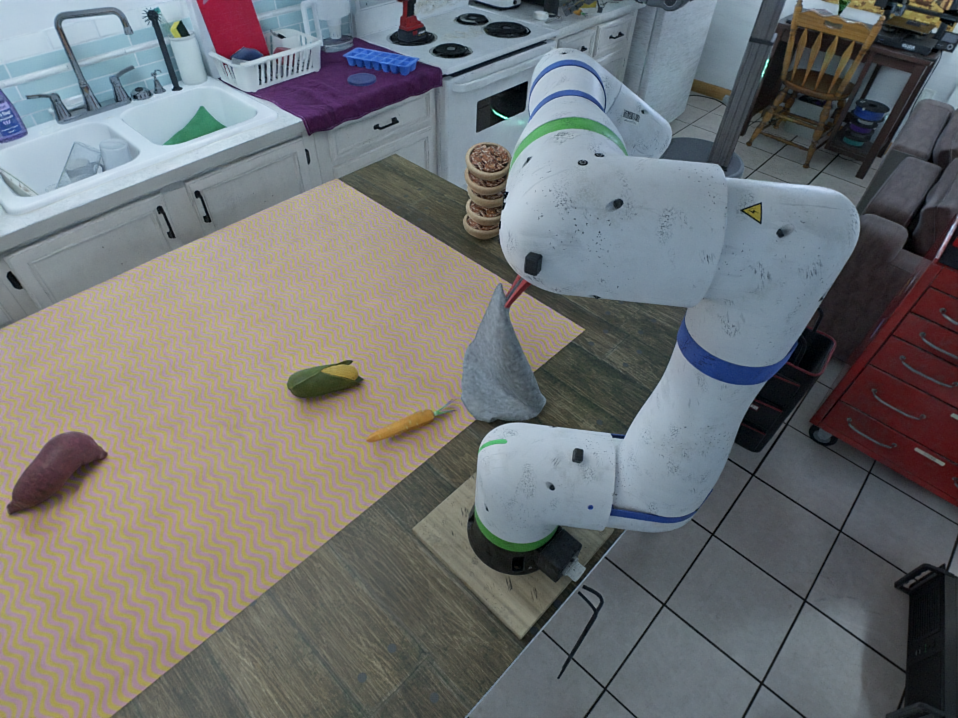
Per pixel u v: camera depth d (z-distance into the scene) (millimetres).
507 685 1513
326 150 2073
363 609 843
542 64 774
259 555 898
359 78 2109
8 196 1506
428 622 831
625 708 1475
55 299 1617
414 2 2340
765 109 4052
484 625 829
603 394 1142
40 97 1742
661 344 1244
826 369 2339
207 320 1281
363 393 1136
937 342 1544
